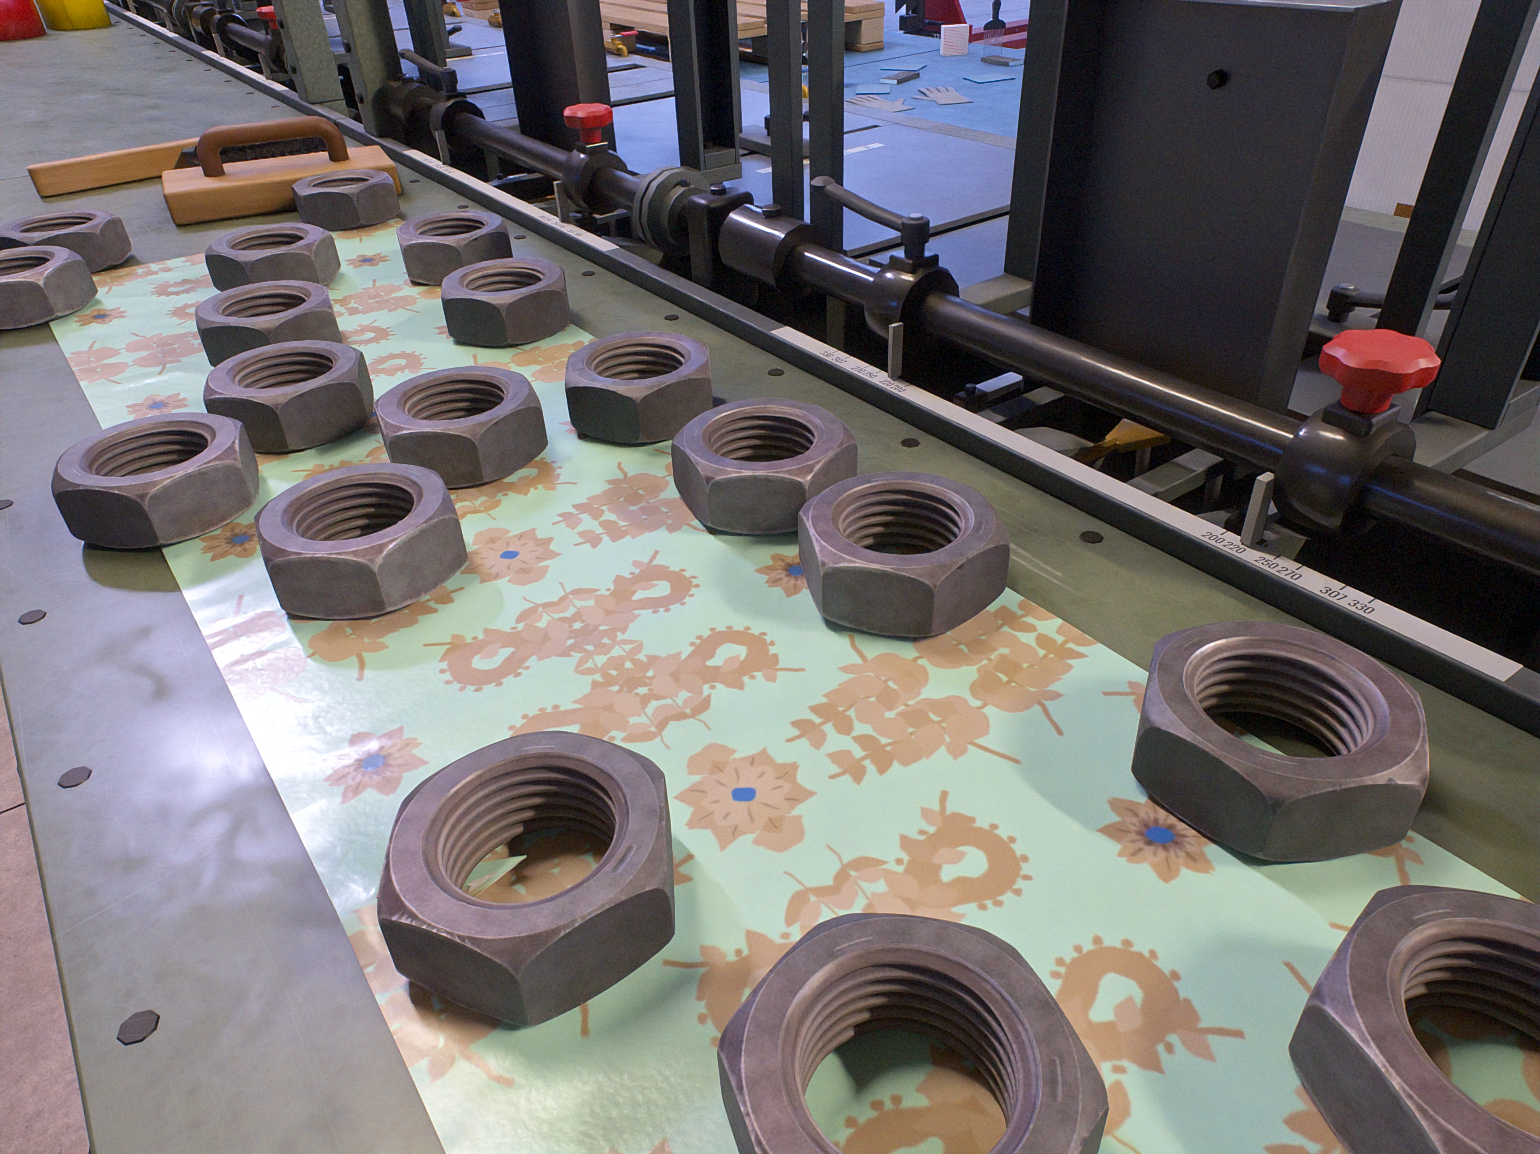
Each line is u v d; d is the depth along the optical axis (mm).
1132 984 299
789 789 364
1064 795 357
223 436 528
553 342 707
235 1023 301
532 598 464
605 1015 296
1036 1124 233
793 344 661
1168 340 554
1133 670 409
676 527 508
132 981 314
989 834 345
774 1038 251
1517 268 446
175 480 497
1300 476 428
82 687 427
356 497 496
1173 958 305
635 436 571
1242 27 468
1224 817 330
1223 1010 291
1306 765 317
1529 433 552
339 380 584
